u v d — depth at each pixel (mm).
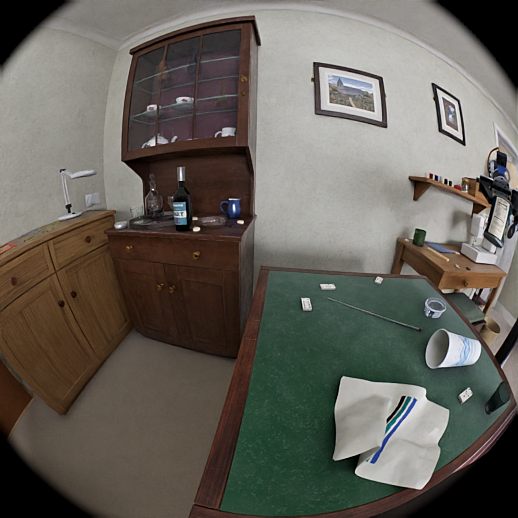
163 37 529
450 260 689
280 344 383
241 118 723
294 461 152
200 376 944
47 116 504
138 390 775
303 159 1005
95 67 658
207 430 634
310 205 1096
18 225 523
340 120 876
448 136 691
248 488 112
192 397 806
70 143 795
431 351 277
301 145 976
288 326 435
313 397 258
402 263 1038
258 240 1227
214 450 170
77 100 686
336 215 1091
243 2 518
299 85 832
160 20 583
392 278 632
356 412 193
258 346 378
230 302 871
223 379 938
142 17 469
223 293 861
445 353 256
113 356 951
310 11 531
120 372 854
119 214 1322
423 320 392
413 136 795
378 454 125
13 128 277
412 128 775
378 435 119
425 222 979
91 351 754
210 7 549
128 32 589
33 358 360
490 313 949
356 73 711
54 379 441
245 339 396
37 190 632
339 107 835
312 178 1037
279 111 918
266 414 234
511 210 117
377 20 404
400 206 987
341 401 238
